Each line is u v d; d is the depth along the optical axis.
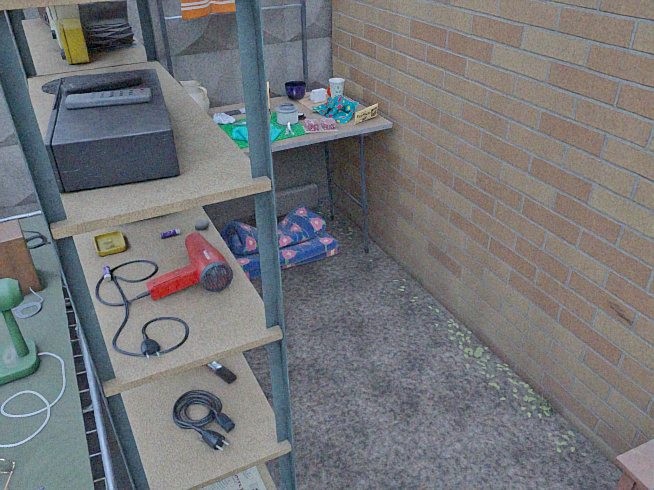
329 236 3.001
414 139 2.521
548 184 1.867
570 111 1.711
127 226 1.514
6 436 1.549
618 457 1.436
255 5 0.811
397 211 2.825
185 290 1.267
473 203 2.254
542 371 2.133
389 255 3.024
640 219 1.588
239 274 1.316
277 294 1.112
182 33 2.673
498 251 2.189
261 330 1.148
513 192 2.028
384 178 2.859
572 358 1.971
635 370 1.737
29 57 1.517
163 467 1.295
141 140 0.920
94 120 0.965
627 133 1.556
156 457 1.318
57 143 0.882
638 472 1.398
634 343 1.715
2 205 2.692
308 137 2.463
